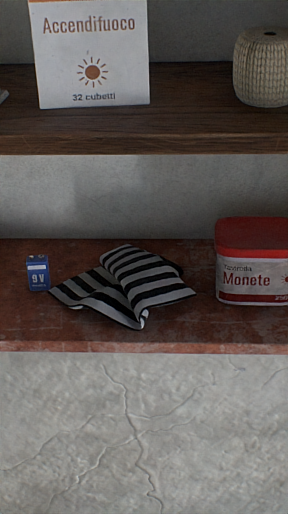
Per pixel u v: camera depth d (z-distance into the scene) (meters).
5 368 0.975
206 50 0.966
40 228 1.122
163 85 0.905
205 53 0.968
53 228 1.121
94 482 1.079
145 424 1.014
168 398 0.986
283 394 0.972
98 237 1.125
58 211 1.105
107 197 1.088
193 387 0.974
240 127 0.802
